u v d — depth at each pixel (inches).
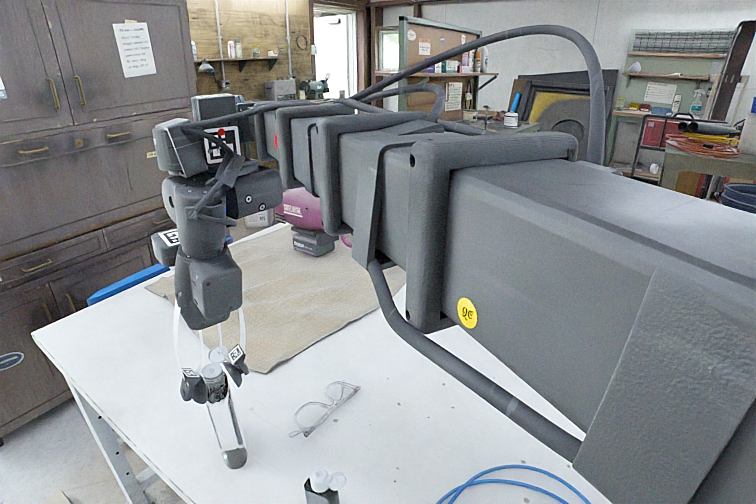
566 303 3.22
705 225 2.86
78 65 53.52
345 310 36.95
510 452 23.30
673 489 2.43
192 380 18.78
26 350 56.78
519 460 22.75
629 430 2.69
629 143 185.40
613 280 2.77
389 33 230.11
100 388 28.00
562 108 185.56
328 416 26.22
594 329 3.00
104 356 31.31
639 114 157.90
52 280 57.55
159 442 23.93
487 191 3.85
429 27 97.93
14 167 50.45
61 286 59.24
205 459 22.97
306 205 44.23
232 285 15.39
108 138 59.89
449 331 34.41
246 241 51.63
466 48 9.39
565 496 20.47
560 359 3.38
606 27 172.01
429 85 9.81
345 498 20.91
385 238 6.18
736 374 2.09
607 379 2.97
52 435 59.94
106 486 52.44
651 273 2.50
